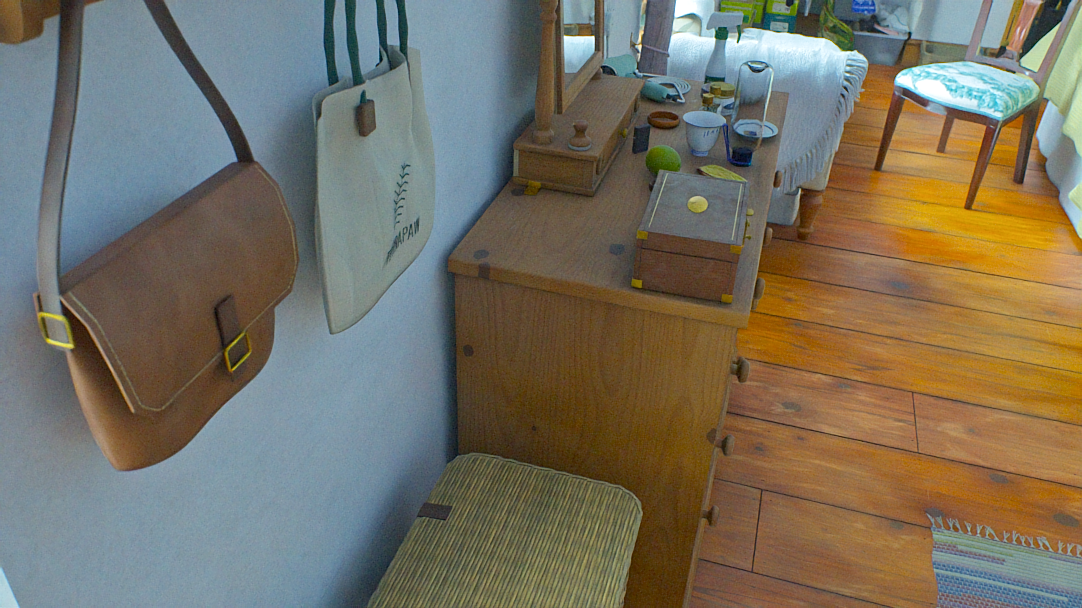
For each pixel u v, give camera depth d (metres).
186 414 0.696
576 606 1.198
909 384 2.655
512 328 1.474
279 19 0.874
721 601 1.957
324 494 1.191
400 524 1.517
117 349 0.595
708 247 1.288
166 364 0.641
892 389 2.632
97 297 0.589
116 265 0.610
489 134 1.584
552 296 1.415
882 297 3.074
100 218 0.688
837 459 2.364
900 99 3.790
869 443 2.423
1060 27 3.573
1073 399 2.623
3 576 0.663
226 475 0.940
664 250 1.310
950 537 2.136
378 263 1.004
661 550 1.648
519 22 1.630
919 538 2.136
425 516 1.331
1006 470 2.351
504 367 1.524
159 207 0.754
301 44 0.922
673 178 1.462
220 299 0.694
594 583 1.234
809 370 2.696
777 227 3.491
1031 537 2.151
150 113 0.721
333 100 0.884
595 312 1.407
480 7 1.416
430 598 1.197
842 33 5.186
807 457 2.366
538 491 1.381
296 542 1.136
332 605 1.292
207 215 0.691
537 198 1.613
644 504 1.598
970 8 5.116
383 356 1.301
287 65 0.904
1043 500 2.261
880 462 2.360
